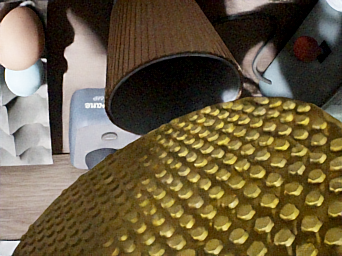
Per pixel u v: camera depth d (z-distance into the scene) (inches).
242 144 2.60
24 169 18.01
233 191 2.17
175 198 2.48
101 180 3.56
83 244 2.60
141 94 10.87
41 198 17.46
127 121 9.89
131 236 2.35
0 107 13.07
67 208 3.35
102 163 3.91
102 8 10.72
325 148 1.97
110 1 10.53
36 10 9.64
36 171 18.23
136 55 7.61
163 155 3.20
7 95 11.41
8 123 12.91
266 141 2.39
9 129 13.05
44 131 15.54
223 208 2.07
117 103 9.62
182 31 7.76
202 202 2.24
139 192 2.81
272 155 2.25
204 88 10.71
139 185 2.98
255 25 13.15
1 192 16.72
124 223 2.56
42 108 13.70
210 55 7.60
